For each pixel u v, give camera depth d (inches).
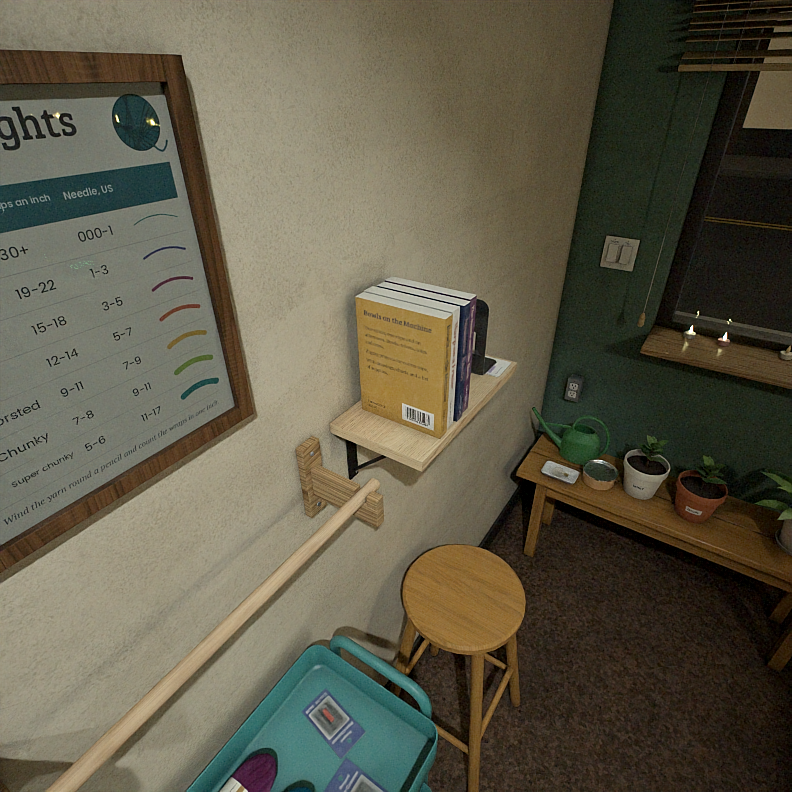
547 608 76.56
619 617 75.22
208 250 22.36
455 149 39.13
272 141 24.53
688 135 61.08
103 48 17.46
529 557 84.67
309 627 42.24
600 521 91.38
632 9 58.60
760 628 73.58
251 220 24.88
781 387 67.97
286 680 38.98
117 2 17.40
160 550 26.25
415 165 35.26
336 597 44.78
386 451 33.52
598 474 73.38
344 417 36.24
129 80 17.66
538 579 80.97
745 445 74.06
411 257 38.42
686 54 56.76
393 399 34.71
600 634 72.95
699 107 59.30
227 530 30.13
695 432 77.30
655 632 73.16
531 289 65.43
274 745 37.09
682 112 60.39
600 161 67.60
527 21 42.80
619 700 65.25
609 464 75.04
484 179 44.82
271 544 34.26
